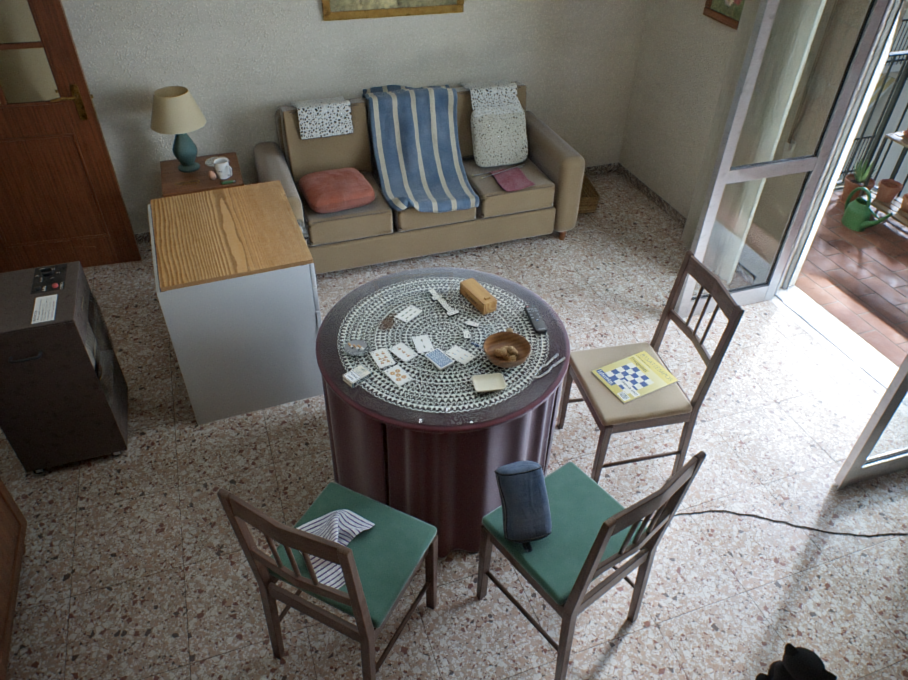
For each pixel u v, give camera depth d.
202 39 3.837
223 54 3.919
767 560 2.731
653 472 3.062
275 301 2.966
